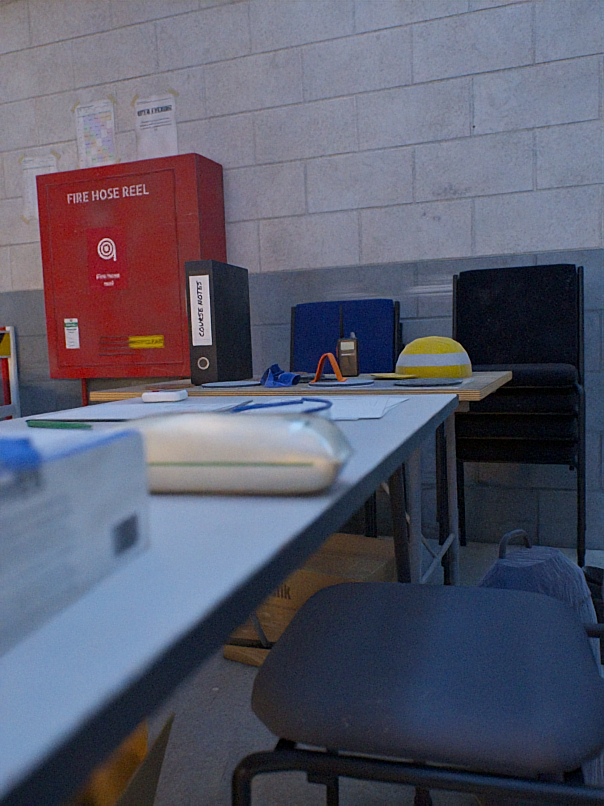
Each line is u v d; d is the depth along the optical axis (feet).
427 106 8.835
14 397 11.221
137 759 2.980
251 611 1.140
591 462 8.584
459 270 8.901
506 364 7.826
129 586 1.102
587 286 8.400
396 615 3.027
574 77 8.220
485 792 2.156
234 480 1.676
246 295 6.640
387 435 2.627
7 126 11.110
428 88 8.809
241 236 9.899
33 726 0.706
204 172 9.389
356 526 9.734
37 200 10.099
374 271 9.284
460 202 8.811
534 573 3.913
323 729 2.287
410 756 2.224
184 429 1.706
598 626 3.230
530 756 2.118
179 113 10.039
